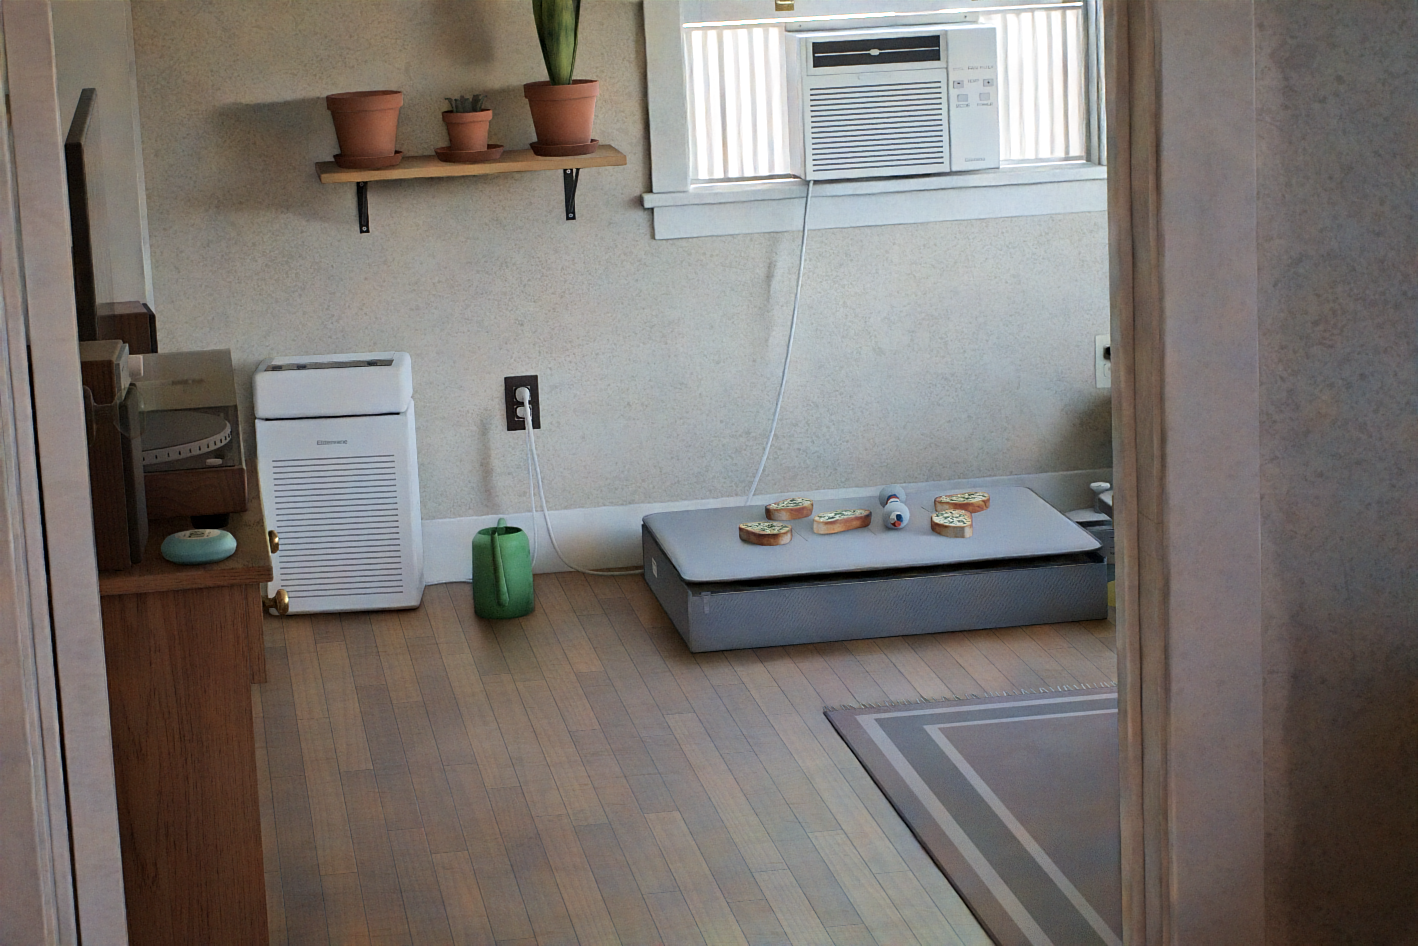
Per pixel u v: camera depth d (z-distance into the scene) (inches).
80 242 176.10
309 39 260.96
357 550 258.43
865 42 265.10
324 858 199.36
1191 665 101.91
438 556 269.75
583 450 270.63
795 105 268.12
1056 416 276.50
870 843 197.51
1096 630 245.07
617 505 271.95
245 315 264.20
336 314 265.34
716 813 204.75
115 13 223.60
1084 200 272.80
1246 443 100.85
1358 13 99.58
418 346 266.88
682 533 256.92
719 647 243.49
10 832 97.02
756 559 246.54
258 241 263.27
